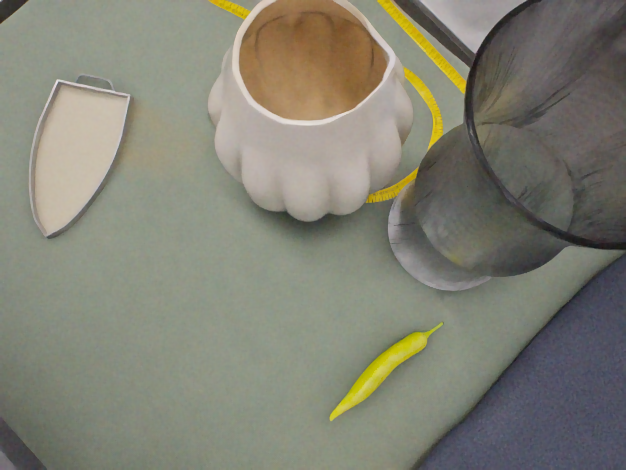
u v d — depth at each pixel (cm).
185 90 70.0
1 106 69.4
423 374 63.4
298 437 61.9
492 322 64.6
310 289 65.2
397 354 60.6
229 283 65.2
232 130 45.0
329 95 64.1
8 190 67.2
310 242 66.3
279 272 65.5
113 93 68.8
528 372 60.0
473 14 72.2
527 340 64.2
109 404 62.4
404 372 63.4
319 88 64.0
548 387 59.8
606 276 63.4
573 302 63.3
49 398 62.5
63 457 61.2
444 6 72.4
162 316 64.4
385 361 60.0
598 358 61.6
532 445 59.2
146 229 66.4
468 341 64.1
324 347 63.9
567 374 60.6
